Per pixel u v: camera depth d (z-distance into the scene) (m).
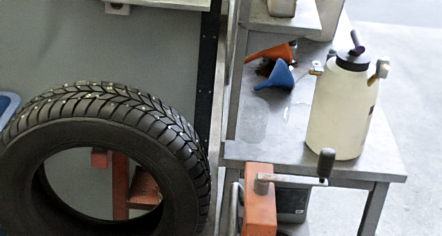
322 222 2.680
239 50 1.336
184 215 1.516
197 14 1.835
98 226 1.781
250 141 1.565
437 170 3.110
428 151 3.259
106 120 1.381
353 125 1.460
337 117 1.452
